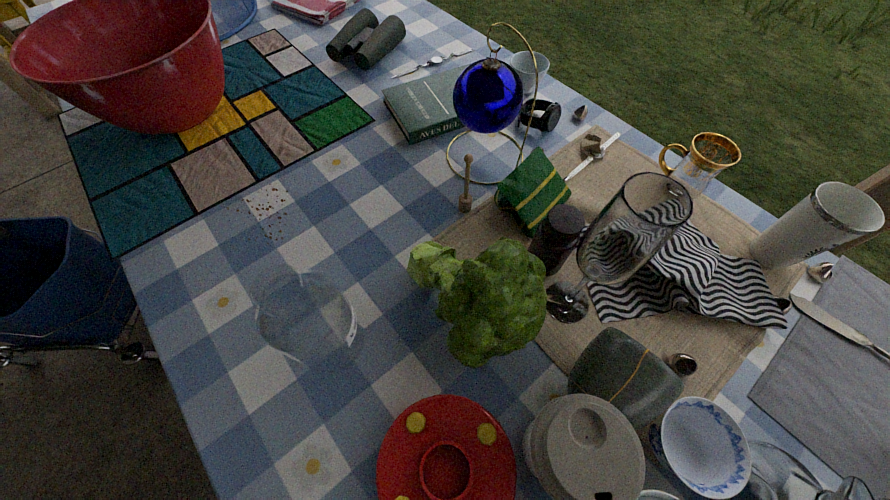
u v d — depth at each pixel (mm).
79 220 1420
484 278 303
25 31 494
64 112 629
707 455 338
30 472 972
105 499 942
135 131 555
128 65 614
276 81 670
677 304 430
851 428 365
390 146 581
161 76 472
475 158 566
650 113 1790
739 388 388
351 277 459
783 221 424
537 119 572
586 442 270
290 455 356
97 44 576
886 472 344
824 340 413
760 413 374
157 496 947
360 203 520
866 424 366
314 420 373
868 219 381
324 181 542
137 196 528
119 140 590
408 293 447
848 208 400
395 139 589
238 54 717
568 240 377
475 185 538
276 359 405
